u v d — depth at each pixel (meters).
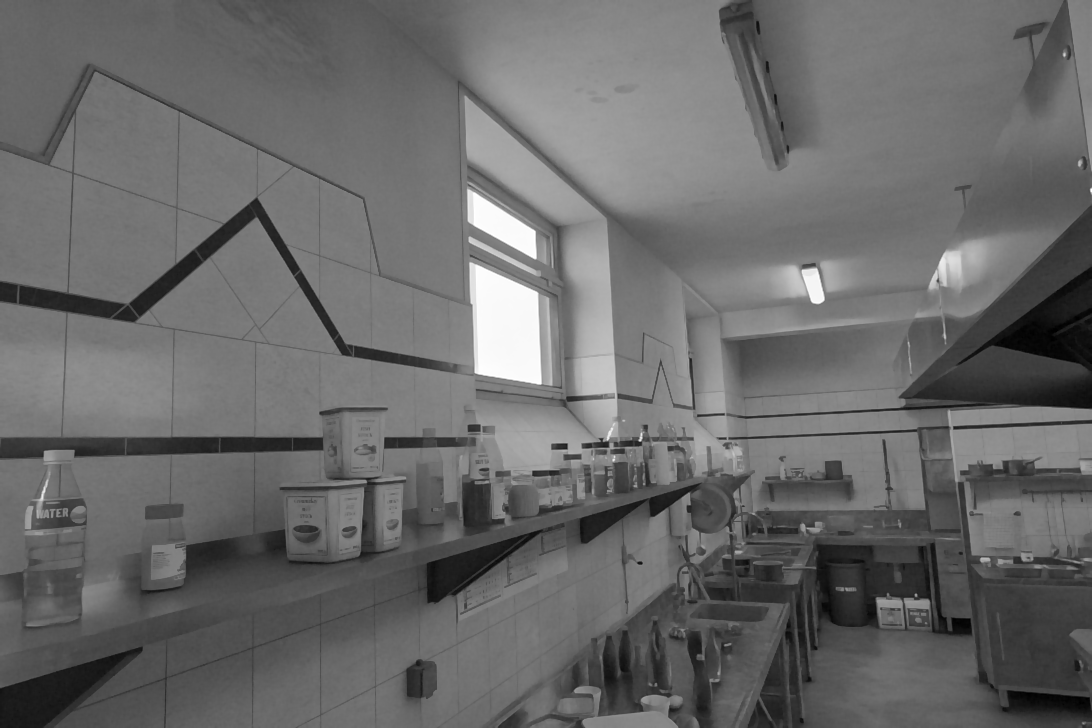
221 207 1.472
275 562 1.325
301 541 1.313
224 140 1.495
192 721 1.306
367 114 1.981
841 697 5.090
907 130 3.053
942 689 5.165
